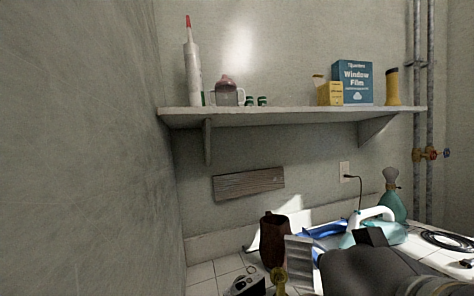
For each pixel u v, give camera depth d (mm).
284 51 693
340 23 782
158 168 331
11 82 71
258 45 653
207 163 597
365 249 147
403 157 998
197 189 606
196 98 471
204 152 607
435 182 1129
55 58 97
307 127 753
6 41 71
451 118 1104
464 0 1001
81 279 97
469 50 1004
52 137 89
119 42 202
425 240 623
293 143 733
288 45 697
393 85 732
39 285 73
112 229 137
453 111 1092
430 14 922
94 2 152
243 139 654
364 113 609
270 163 700
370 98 742
